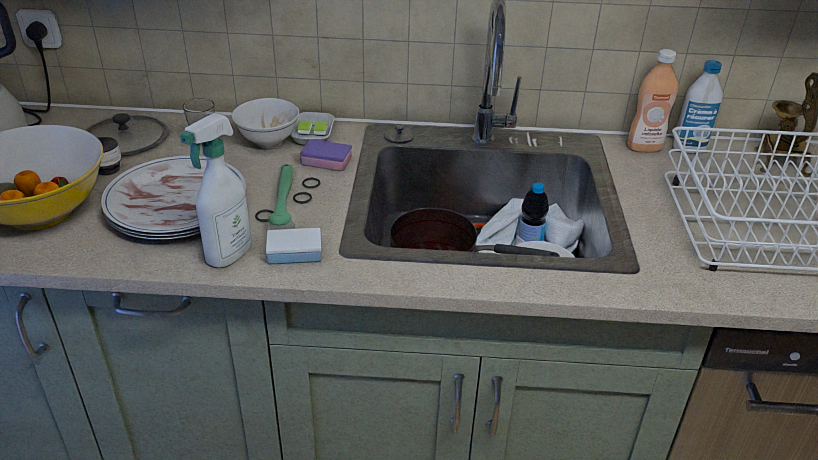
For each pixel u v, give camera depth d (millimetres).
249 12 1595
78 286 1269
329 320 1346
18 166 1438
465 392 1426
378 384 1440
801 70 1597
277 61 1658
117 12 1614
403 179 1683
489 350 1356
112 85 1719
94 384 1477
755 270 1312
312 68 1663
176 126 1690
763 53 1580
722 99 1647
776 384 1370
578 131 1712
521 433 1500
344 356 1388
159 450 1605
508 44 1602
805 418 1418
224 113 1742
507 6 1553
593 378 1382
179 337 1396
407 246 1614
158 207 1390
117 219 1331
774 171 1588
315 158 1546
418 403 1465
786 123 1573
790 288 1274
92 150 1416
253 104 1648
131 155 1582
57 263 1284
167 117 1724
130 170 1463
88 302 1345
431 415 1484
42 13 1615
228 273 1272
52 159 1455
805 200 1499
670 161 1613
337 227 1388
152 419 1544
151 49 1660
